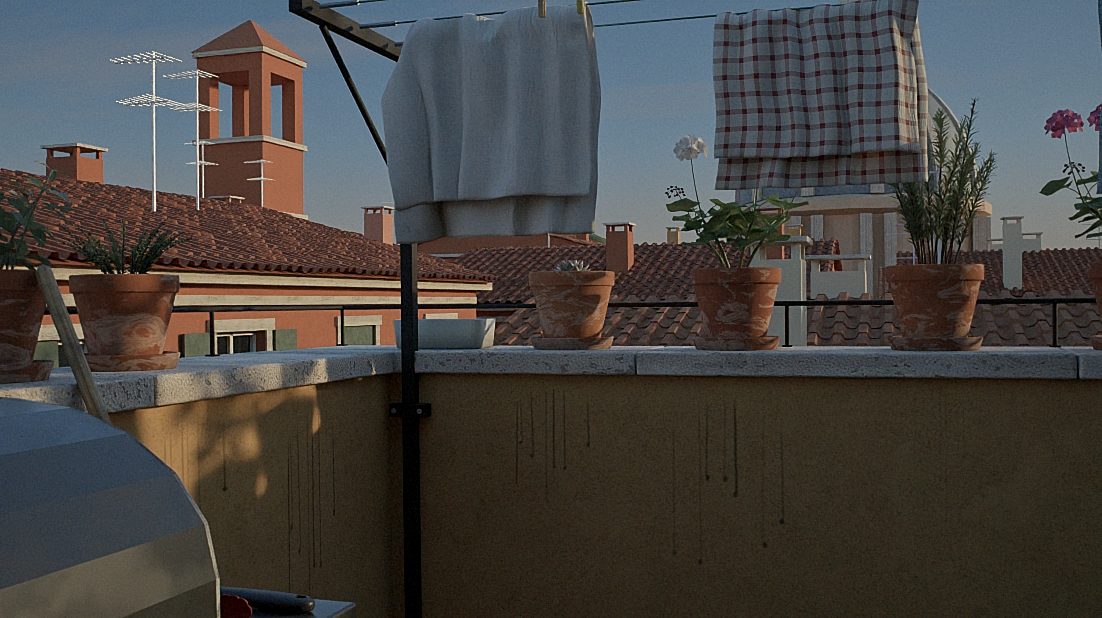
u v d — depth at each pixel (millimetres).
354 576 2318
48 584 639
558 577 2371
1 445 709
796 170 2086
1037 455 2074
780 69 2073
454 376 2441
